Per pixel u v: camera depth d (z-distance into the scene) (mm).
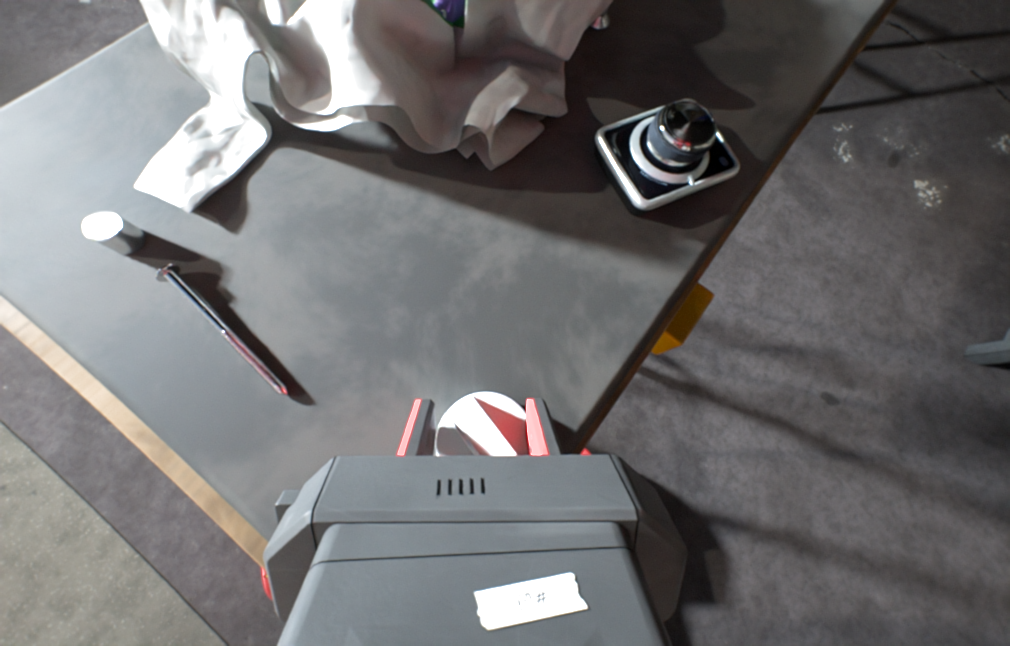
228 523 220
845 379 1024
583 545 104
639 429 956
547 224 250
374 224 242
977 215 1189
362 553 102
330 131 259
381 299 230
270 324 221
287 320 223
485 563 100
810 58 303
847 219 1161
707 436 961
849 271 1113
